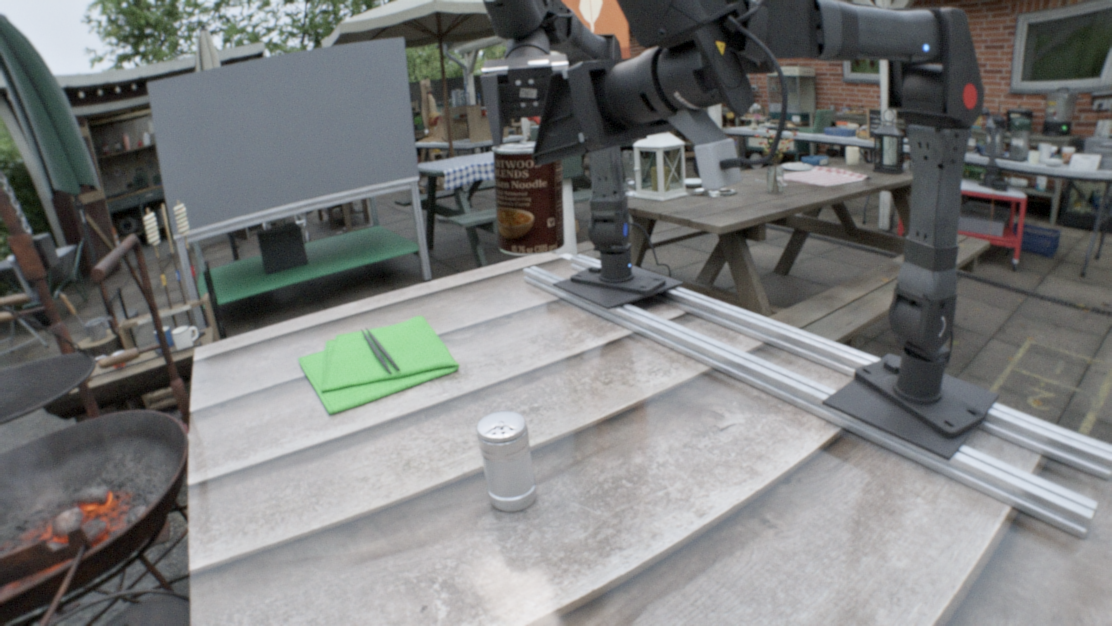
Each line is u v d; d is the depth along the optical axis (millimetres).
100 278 682
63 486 1184
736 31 391
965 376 2105
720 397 775
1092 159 2822
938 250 537
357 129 3370
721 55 391
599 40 896
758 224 1896
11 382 952
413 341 1020
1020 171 3217
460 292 1285
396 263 4501
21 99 3040
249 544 536
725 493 587
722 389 795
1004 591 387
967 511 485
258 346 1078
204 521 567
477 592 483
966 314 2685
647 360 901
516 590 484
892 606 402
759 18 385
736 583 466
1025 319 2534
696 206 2052
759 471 614
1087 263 2987
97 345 2096
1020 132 3269
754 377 792
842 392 681
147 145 7016
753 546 507
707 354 860
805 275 3470
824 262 3685
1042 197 4712
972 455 526
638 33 392
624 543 533
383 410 812
